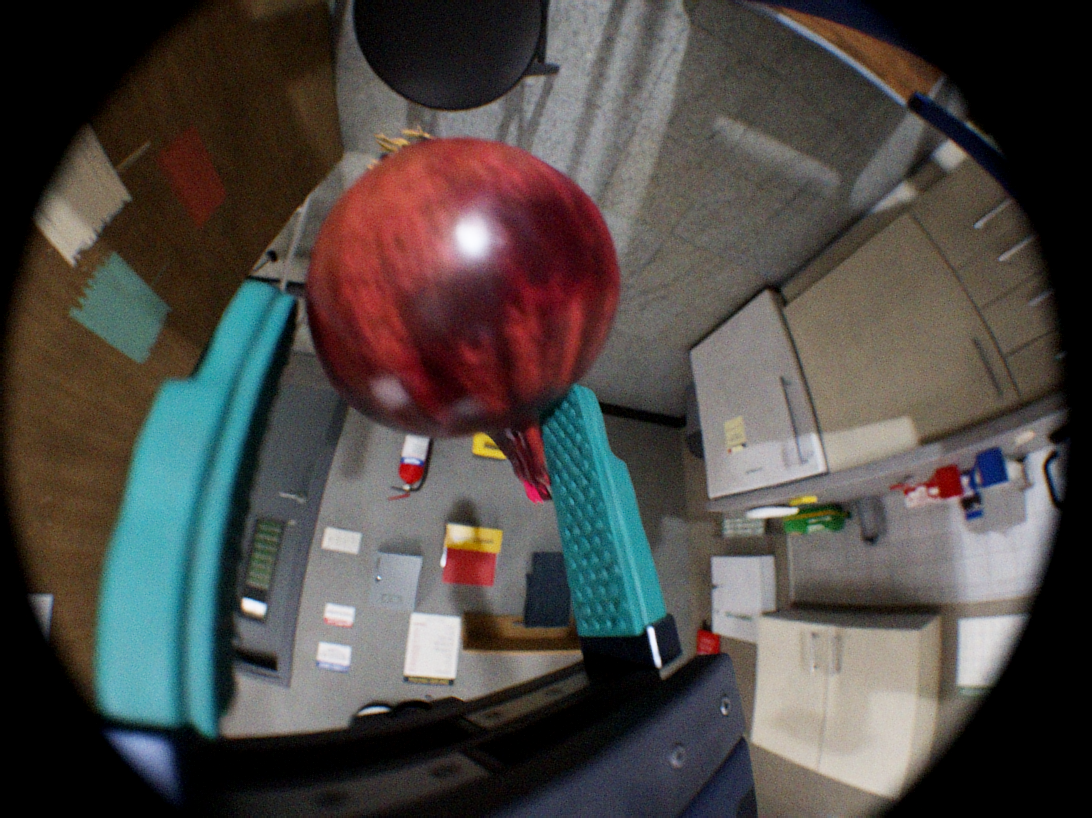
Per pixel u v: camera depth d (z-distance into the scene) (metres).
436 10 0.276
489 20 0.294
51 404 0.194
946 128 0.277
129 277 0.291
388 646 1.466
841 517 1.062
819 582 1.169
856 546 1.046
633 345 1.721
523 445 0.086
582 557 0.080
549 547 1.910
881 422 0.696
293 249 0.859
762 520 1.528
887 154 0.566
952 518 0.680
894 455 0.643
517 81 0.378
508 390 0.054
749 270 1.145
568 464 0.093
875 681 0.616
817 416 0.919
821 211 0.831
